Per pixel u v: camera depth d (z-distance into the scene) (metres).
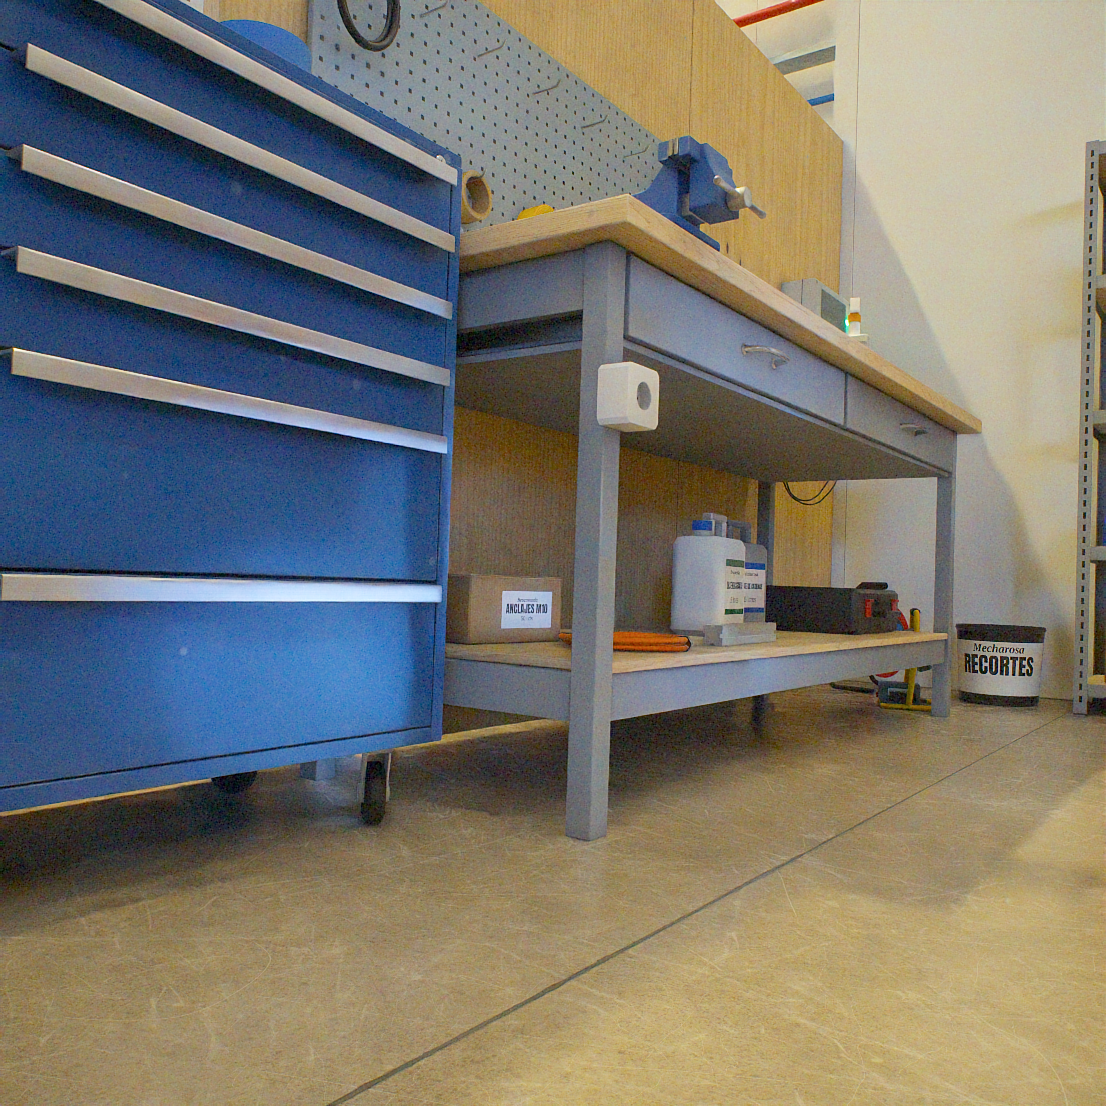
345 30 1.845
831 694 3.411
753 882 1.204
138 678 1.033
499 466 2.266
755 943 0.998
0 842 1.264
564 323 1.494
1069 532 3.505
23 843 1.263
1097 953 1.003
